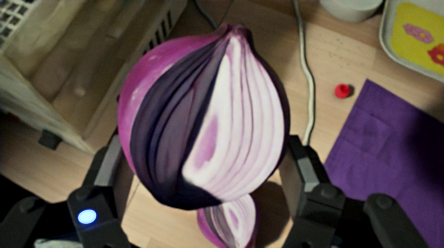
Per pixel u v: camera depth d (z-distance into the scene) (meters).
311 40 0.513
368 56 0.507
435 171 0.442
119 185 0.131
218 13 0.525
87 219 0.103
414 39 0.520
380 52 0.511
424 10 0.544
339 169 0.439
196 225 0.410
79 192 0.112
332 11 0.528
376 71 0.498
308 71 0.486
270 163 0.127
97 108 0.366
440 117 0.474
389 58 0.507
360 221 0.112
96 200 0.112
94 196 0.113
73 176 0.425
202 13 0.519
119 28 0.321
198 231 0.407
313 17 0.529
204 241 0.403
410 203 0.425
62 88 0.287
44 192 0.416
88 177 0.130
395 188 0.432
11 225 0.099
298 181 0.128
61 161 0.431
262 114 0.127
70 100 0.330
